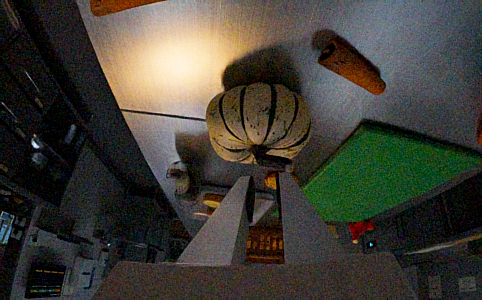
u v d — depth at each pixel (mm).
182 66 224
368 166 343
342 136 304
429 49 167
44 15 978
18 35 895
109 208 2805
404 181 383
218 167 424
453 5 125
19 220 1294
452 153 284
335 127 288
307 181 429
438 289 1845
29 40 942
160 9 169
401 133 273
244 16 172
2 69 802
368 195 455
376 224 2364
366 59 192
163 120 310
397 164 329
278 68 217
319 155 354
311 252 71
